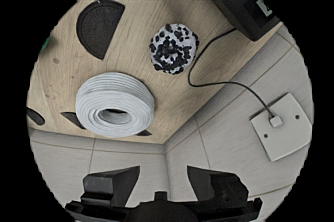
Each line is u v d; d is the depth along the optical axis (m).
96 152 0.425
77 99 0.222
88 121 0.257
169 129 0.454
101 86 0.211
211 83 0.295
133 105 0.238
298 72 0.175
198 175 0.133
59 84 0.236
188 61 0.205
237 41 0.216
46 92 0.245
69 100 0.276
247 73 0.269
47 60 0.189
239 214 0.093
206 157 0.335
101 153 0.431
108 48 0.199
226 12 0.146
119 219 0.090
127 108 0.242
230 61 0.251
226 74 0.278
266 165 0.201
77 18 0.152
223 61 0.249
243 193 0.092
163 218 0.065
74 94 0.265
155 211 0.071
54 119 0.323
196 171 0.139
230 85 0.307
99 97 0.212
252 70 0.259
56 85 0.236
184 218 0.070
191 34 0.178
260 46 0.227
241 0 0.114
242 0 0.114
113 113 0.311
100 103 0.219
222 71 0.270
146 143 0.538
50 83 0.229
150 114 0.270
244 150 0.245
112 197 0.100
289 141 0.170
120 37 0.188
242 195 0.092
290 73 0.188
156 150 0.541
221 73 0.274
